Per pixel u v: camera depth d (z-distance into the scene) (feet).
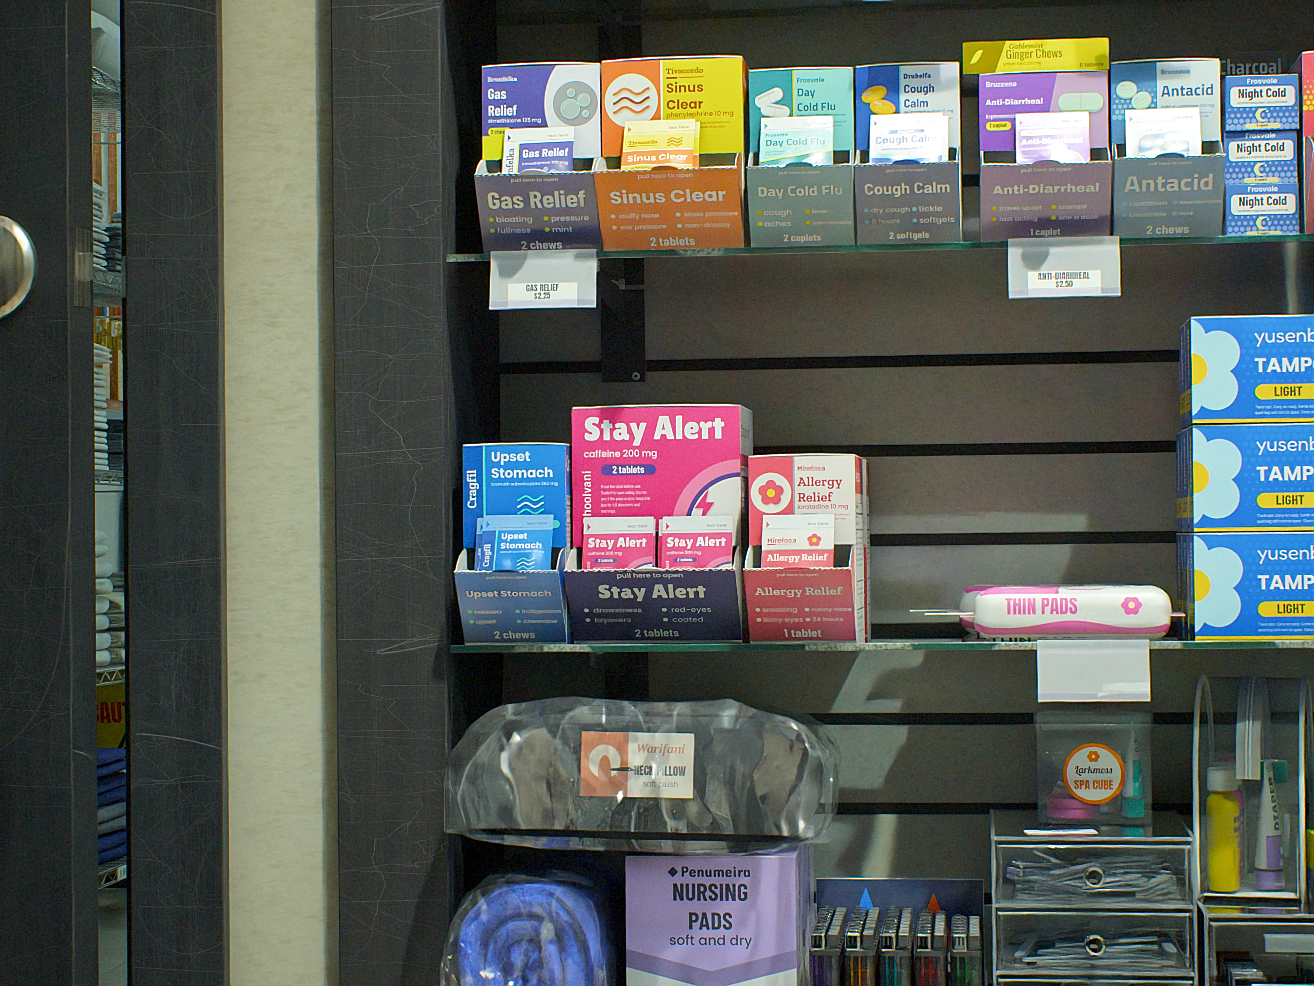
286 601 6.679
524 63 6.617
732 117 6.541
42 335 6.437
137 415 6.673
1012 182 6.344
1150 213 6.373
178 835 6.645
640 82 6.574
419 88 6.593
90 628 6.514
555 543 6.594
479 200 6.516
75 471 6.444
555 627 6.559
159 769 6.654
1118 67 6.435
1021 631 6.462
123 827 17.918
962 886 6.904
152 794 6.655
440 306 6.579
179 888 6.643
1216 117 6.400
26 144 6.454
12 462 6.452
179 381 6.661
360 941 6.583
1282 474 6.370
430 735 6.568
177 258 6.666
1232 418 6.385
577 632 6.638
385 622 6.586
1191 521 6.474
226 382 6.706
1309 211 6.327
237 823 6.687
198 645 6.645
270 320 6.694
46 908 6.417
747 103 6.669
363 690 6.590
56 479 6.424
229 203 6.712
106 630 18.228
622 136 6.579
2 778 6.448
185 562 6.652
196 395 6.655
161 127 6.676
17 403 6.451
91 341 6.542
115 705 19.888
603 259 6.733
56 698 6.417
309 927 6.660
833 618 6.446
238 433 6.701
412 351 6.587
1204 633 6.387
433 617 6.571
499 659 7.299
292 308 6.687
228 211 6.712
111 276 17.727
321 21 6.688
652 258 6.722
